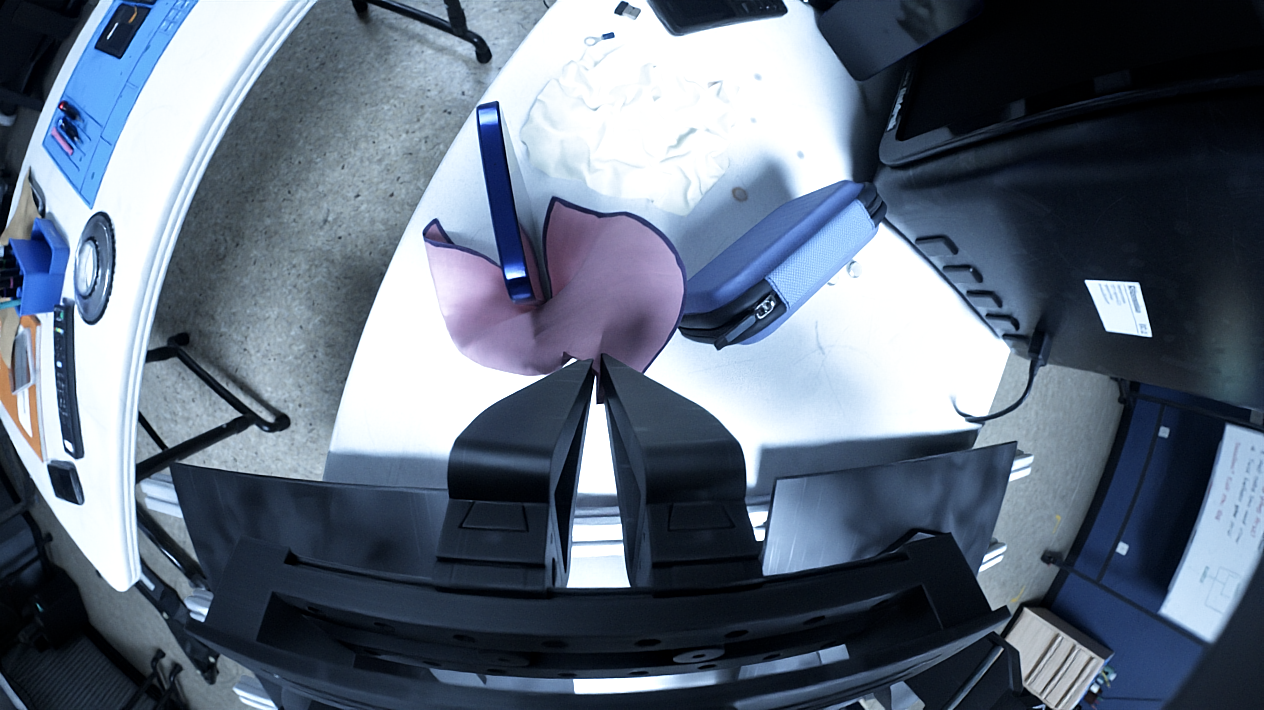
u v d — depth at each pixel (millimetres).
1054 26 115
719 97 274
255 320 709
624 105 260
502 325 201
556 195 273
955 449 407
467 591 57
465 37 647
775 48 285
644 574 74
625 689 363
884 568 65
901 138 258
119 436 197
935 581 62
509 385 289
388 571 254
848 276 334
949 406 392
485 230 267
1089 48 93
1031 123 137
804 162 308
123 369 191
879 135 320
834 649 359
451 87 734
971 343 386
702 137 269
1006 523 1467
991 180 182
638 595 63
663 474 72
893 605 67
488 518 66
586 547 290
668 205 290
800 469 356
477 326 253
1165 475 1318
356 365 260
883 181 275
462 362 279
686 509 73
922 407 381
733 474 74
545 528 67
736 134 292
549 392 100
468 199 260
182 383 659
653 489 72
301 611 51
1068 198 142
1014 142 155
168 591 656
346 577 55
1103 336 212
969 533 395
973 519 392
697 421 87
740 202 303
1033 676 1351
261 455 759
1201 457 1057
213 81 169
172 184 182
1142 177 89
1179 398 1334
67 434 141
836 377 348
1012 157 160
